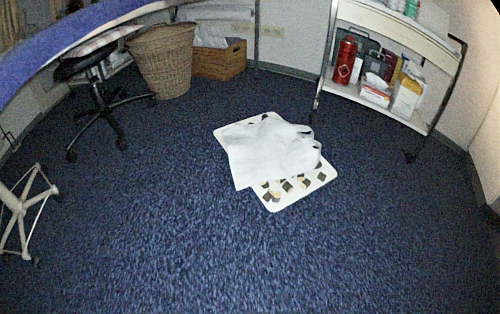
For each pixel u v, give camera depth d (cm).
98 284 51.2
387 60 71.9
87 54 57.0
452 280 40.8
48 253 55.0
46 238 58.8
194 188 73.5
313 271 54.8
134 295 50.5
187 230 64.0
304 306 48.6
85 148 89.8
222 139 88.1
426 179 73.2
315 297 49.9
